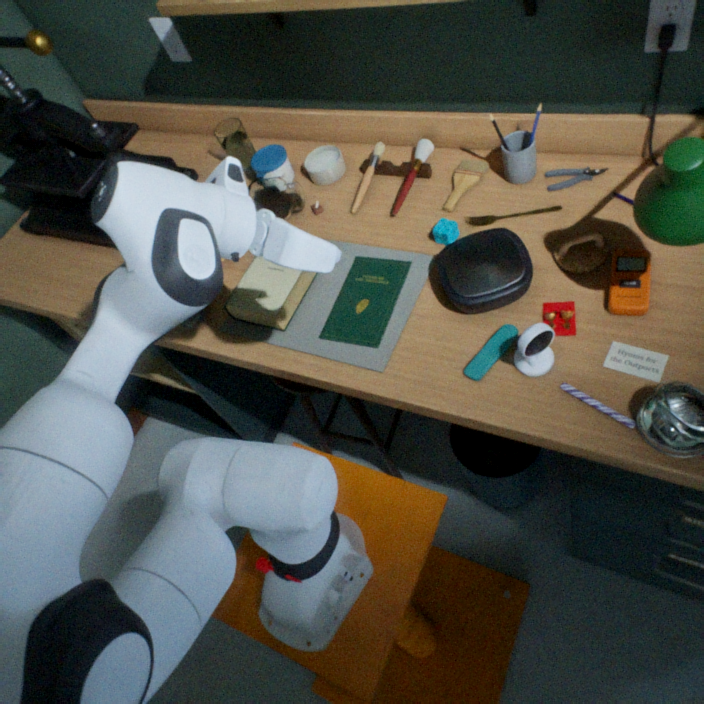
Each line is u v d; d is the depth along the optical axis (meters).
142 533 2.175
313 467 0.759
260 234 0.819
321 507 0.754
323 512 0.759
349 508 1.116
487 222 1.319
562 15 1.163
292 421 2.262
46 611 0.473
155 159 1.731
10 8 1.756
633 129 1.259
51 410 0.530
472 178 1.392
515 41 1.240
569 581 1.710
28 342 1.967
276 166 1.529
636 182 1.267
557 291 1.171
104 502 0.546
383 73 1.431
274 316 1.268
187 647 0.635
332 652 0.988
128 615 0.508
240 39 1.524
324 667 0.979
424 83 1.407
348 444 2.142
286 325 1.310
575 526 1.442
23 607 0.480
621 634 1.611
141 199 0.665
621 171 1.295
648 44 1.141
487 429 1.082
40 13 1.755
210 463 0.782
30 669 0.458
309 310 1.319
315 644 0.994
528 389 1.072
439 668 1.669
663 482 1.066
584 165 1.335
